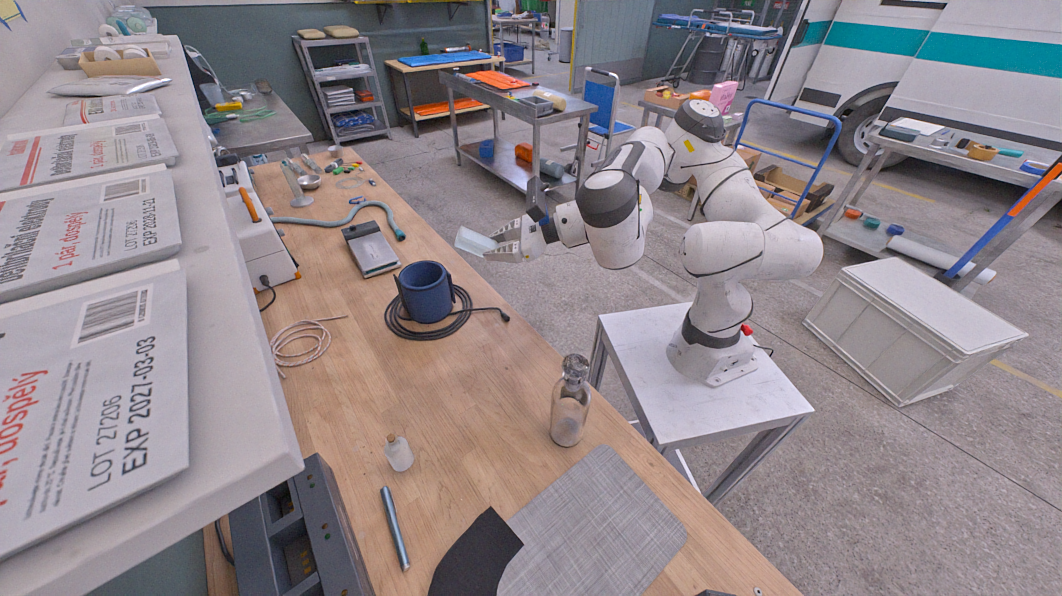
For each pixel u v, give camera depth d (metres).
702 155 0.823
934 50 3.171
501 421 0.737
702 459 1.571
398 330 0.905
